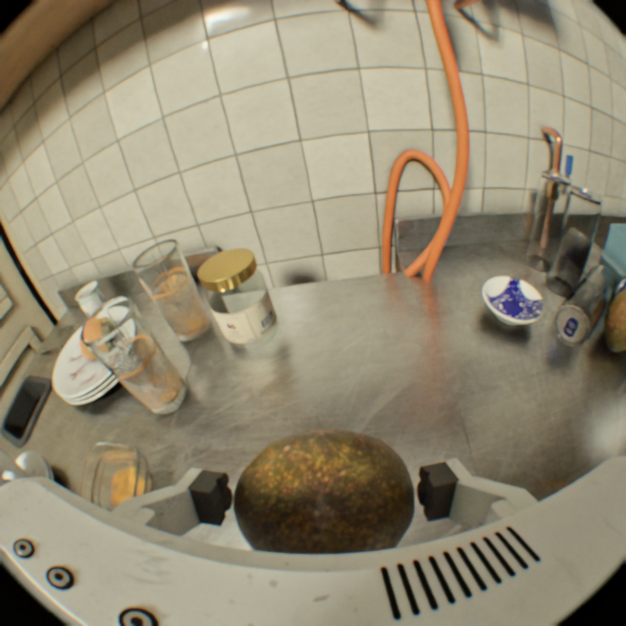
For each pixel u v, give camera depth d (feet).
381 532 0.208
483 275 1.195
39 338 1.727
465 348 0.903
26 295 1.606
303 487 0.237
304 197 1.361
